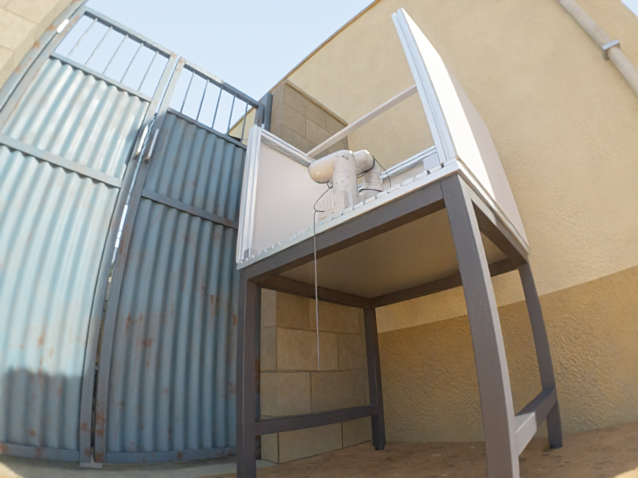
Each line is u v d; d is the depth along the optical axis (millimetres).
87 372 881
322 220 924
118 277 1083
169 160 1432
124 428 906
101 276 1035
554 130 1360
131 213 1202
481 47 1800
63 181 1030
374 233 812
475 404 1273
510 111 1562
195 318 1282
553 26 1456
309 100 2259
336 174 1021
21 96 939
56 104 1061
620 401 860
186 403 1110
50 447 695
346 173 1009
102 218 1115
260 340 1445
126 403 950
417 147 1963
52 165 1008
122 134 1274
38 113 989
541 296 1226
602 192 1137
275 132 1949
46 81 1039
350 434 1465
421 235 951
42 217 928
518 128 1506
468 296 568
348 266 1165
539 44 1506
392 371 1629
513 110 1550
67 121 1084
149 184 1318
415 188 717
